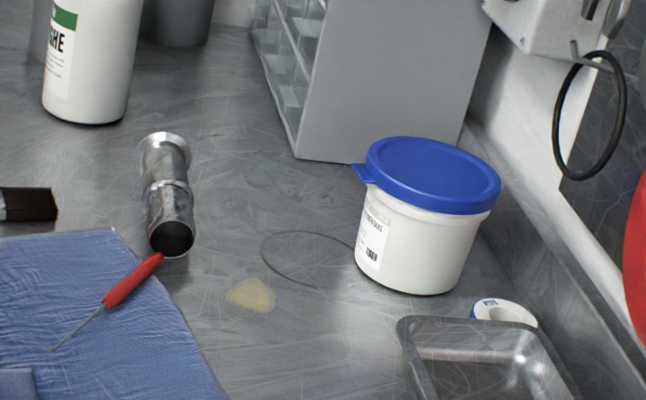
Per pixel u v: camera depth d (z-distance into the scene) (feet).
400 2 3.127
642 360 2.286
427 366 2.421
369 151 2.706
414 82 3.265
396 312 2.631
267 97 3.734
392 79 3.246
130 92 3.512
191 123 3.391
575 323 2.528
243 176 3.129
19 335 2.199
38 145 3.018
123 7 3.059
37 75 3.475
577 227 2.804
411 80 3.260
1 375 2.034
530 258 2.809
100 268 2.505
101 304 2.375
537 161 3.082
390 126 3.324
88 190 2.845
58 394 2.056
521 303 2.806
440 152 2.825
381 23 3.149
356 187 3.231
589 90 2.813
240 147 3.308
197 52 3.995
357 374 2.357
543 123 3.068
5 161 2.886
